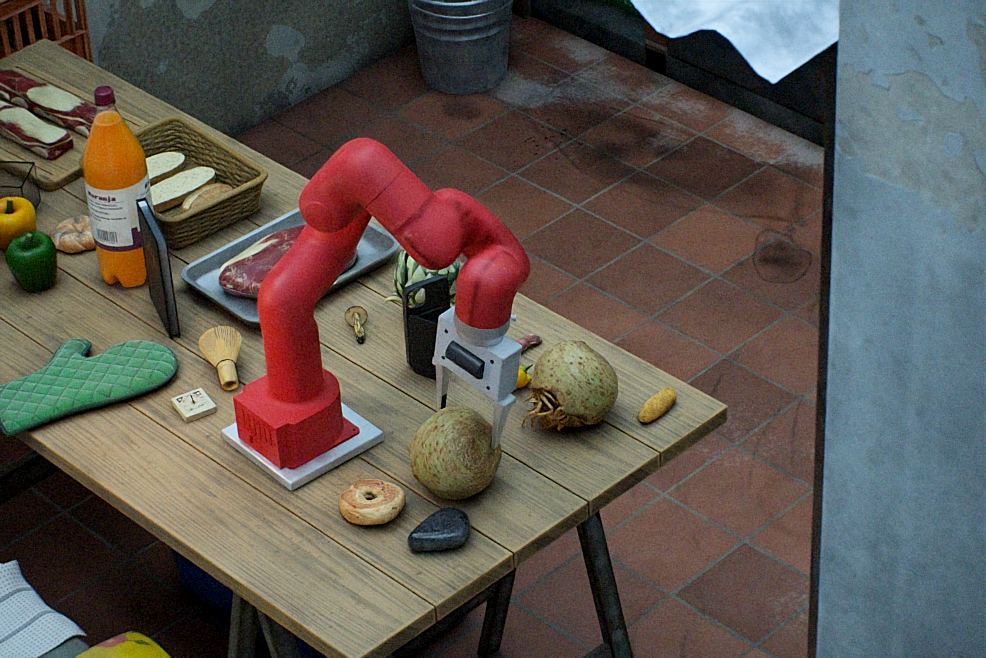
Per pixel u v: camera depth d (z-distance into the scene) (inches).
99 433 152.93
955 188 54.78
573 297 213.00
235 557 143.29
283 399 147.99
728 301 211.49
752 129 232.76
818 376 66.34
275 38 234.90
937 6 52.80
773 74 55.19
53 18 198.81
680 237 219.33
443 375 144.55
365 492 145.97
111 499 148.94
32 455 184.75
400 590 140.43
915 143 55.06
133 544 190.32
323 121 237.43
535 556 187.15
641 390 153.78
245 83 234.48
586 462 148.57
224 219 169.43
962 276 55.81
